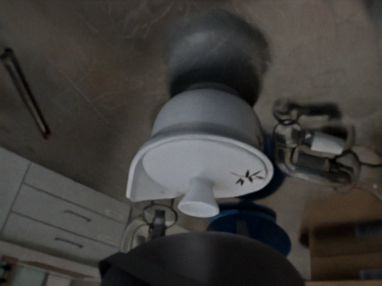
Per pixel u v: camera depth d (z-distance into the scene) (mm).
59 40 203
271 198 379
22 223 1304
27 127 309
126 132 292
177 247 97
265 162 192
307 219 425
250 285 82
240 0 162
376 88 201
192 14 173
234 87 220
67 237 1432
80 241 1473
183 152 187
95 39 198
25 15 187
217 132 177
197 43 191
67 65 223
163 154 194
